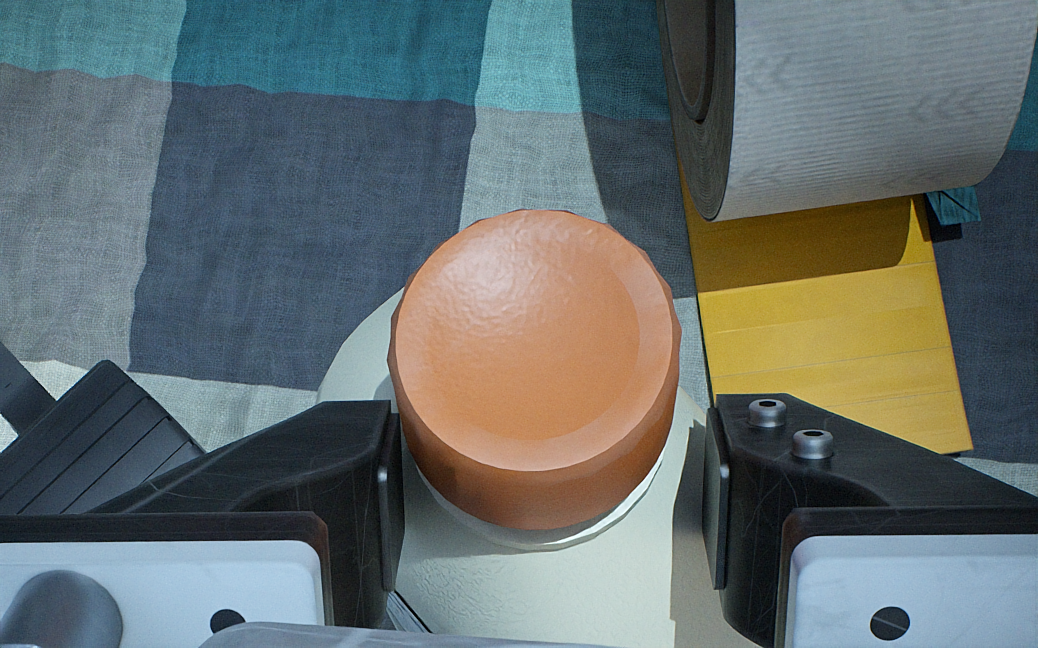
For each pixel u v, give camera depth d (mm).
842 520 130
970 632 126
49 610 125
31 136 390
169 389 377
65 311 382
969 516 130
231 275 379
